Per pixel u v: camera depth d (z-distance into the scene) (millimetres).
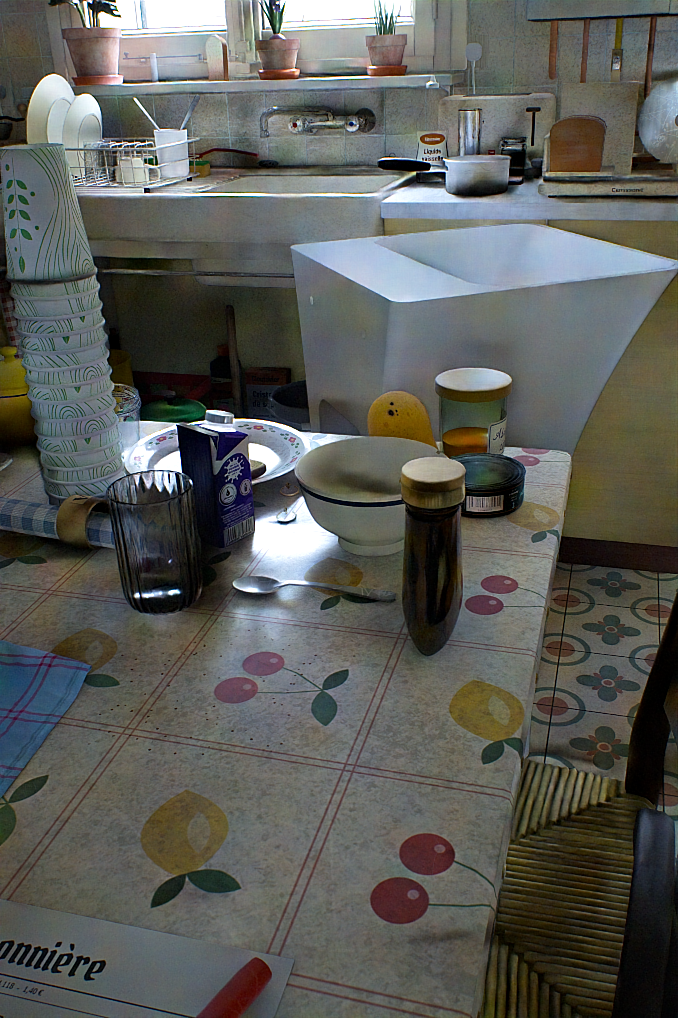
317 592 782
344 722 629
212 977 456
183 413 2512
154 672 687
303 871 515
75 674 675
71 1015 441
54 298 835
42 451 906
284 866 519
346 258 1449
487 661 686
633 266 1414
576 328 1312
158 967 462
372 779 578
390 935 476
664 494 2143
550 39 2291
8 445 1105
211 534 856
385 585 788
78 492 916
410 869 514
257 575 811
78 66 2494
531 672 674
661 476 2128
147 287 2921
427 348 1242
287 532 882
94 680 681
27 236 817
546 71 2376
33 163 798
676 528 2169
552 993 781
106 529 840
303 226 2093
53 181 810
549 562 815
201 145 2692
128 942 476
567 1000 777
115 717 642
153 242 2247
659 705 930
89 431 895
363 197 2034
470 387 936
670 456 2103
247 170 2589
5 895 507
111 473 925
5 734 627
